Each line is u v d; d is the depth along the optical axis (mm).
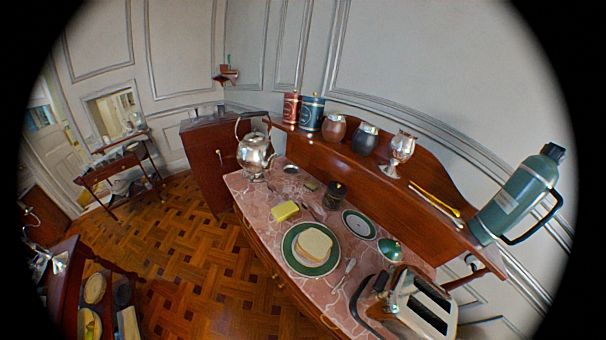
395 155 284
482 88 118
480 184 200
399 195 269
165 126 1330
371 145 344
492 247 119
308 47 484
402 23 187
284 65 647
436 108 255
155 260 758
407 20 170
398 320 133
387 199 448
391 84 332
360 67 379
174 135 1500
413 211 374
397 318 136
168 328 402
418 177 336
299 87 628
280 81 730
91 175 448
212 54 1194
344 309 263
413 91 288
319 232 401
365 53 336
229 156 985
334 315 251
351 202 600
